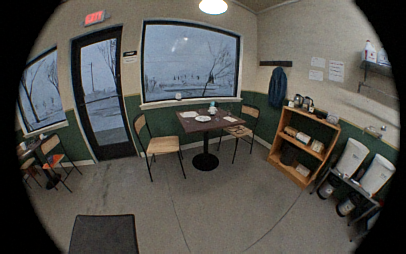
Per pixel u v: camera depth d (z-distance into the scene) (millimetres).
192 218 764
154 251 396
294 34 866
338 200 497
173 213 790
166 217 736
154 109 1353
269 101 1614
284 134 1266
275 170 1330
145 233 528
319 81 818
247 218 746
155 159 1517
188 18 972
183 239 556
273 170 1335
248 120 2272
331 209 461
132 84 1081
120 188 900
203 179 1247
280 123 1244
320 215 485
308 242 300
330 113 640
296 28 783
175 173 1306
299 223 529
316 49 684
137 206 765
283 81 1278
